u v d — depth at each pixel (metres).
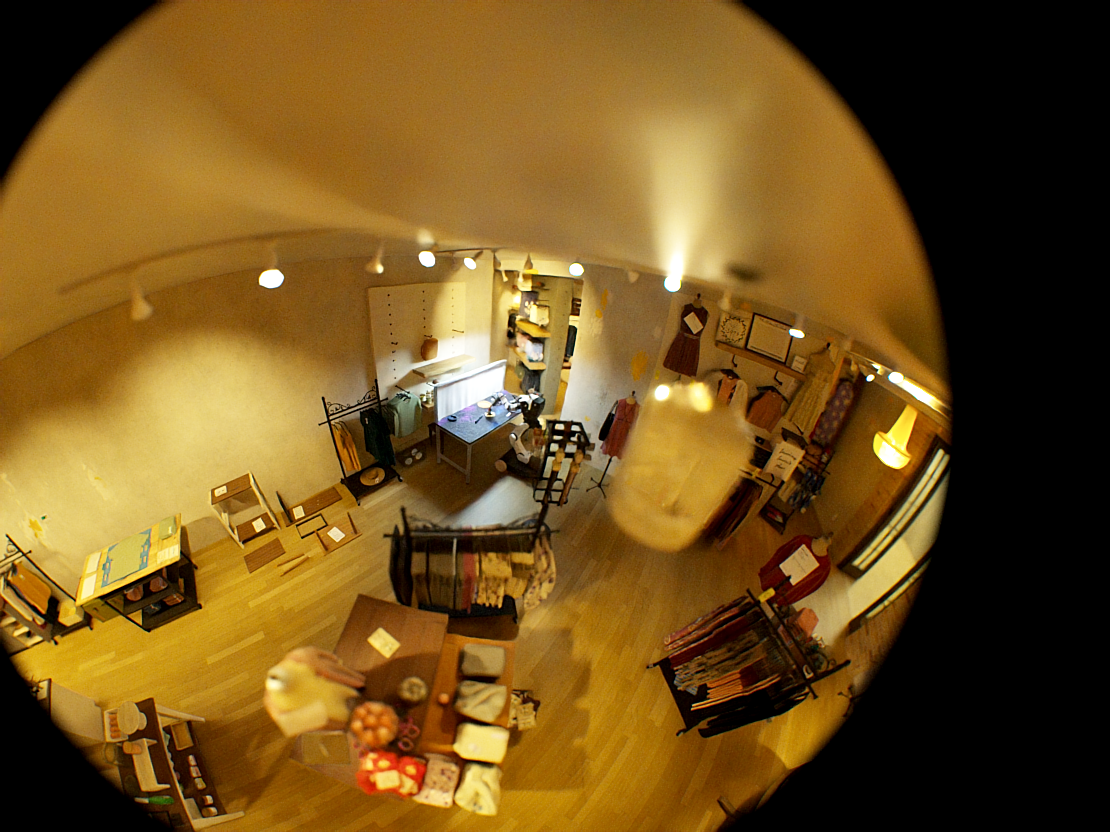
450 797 0.565
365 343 3.455
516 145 0.166
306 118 0.105
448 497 3.724
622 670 1.522
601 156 0.156
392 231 0.562
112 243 0.317
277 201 0.227
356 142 0.154
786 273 0.251
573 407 4.156
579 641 1.877
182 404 2.045
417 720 1.004
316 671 0.787
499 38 0.051
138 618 1.379
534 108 0.108
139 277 0.795
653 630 1.782
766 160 0.060
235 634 1.719
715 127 0.062
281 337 2.646
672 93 0.055
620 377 3.395
